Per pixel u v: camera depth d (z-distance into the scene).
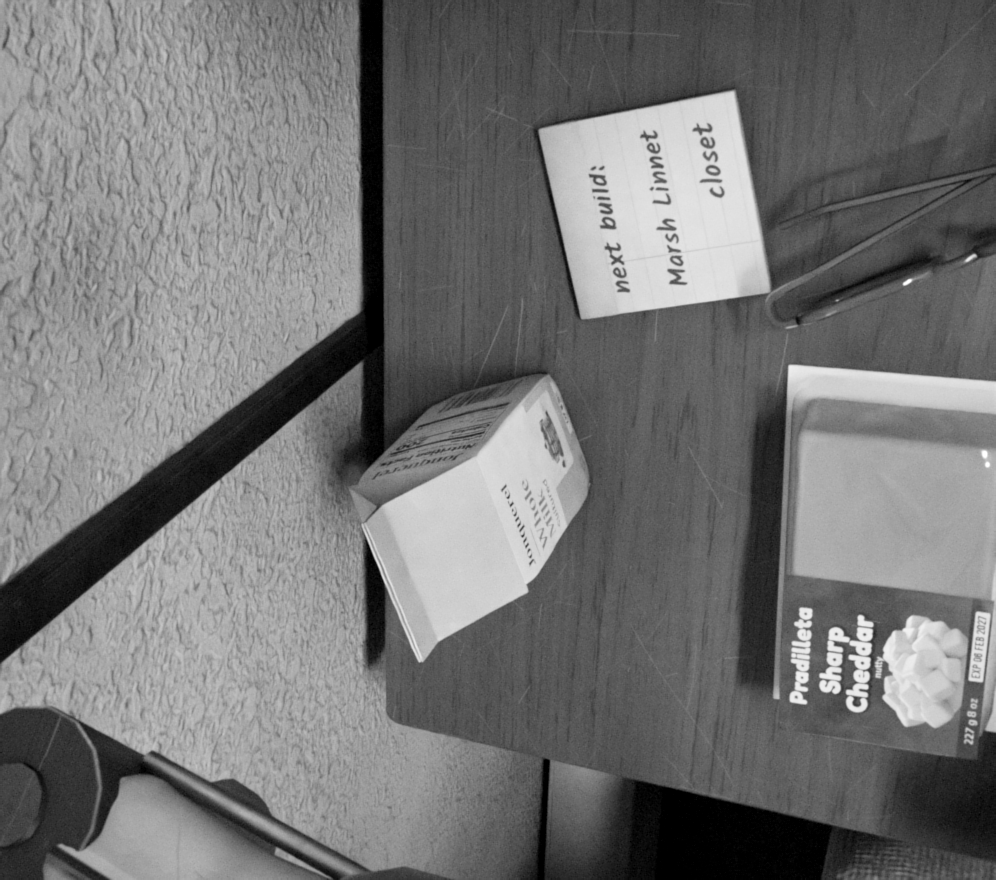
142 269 0.490
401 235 0.601
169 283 0.508
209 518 0.564
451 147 0.579
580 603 0.639
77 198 0.448
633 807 1.143
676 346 0.579
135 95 0.470
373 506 0.514
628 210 0.558
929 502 0.526
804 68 0.522
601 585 0.632
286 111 0.572
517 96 0.562
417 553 0.514
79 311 0.459
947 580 0.535
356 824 0.778
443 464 0.526
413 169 0.588
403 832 0.857
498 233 0.586
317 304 0.628
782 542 0.594
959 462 0.516
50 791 0.115
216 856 0.112
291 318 0.606
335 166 0.623
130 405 0.497
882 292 0.501
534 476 0.559
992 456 0.513
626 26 0.538
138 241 0.485
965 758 0.605
